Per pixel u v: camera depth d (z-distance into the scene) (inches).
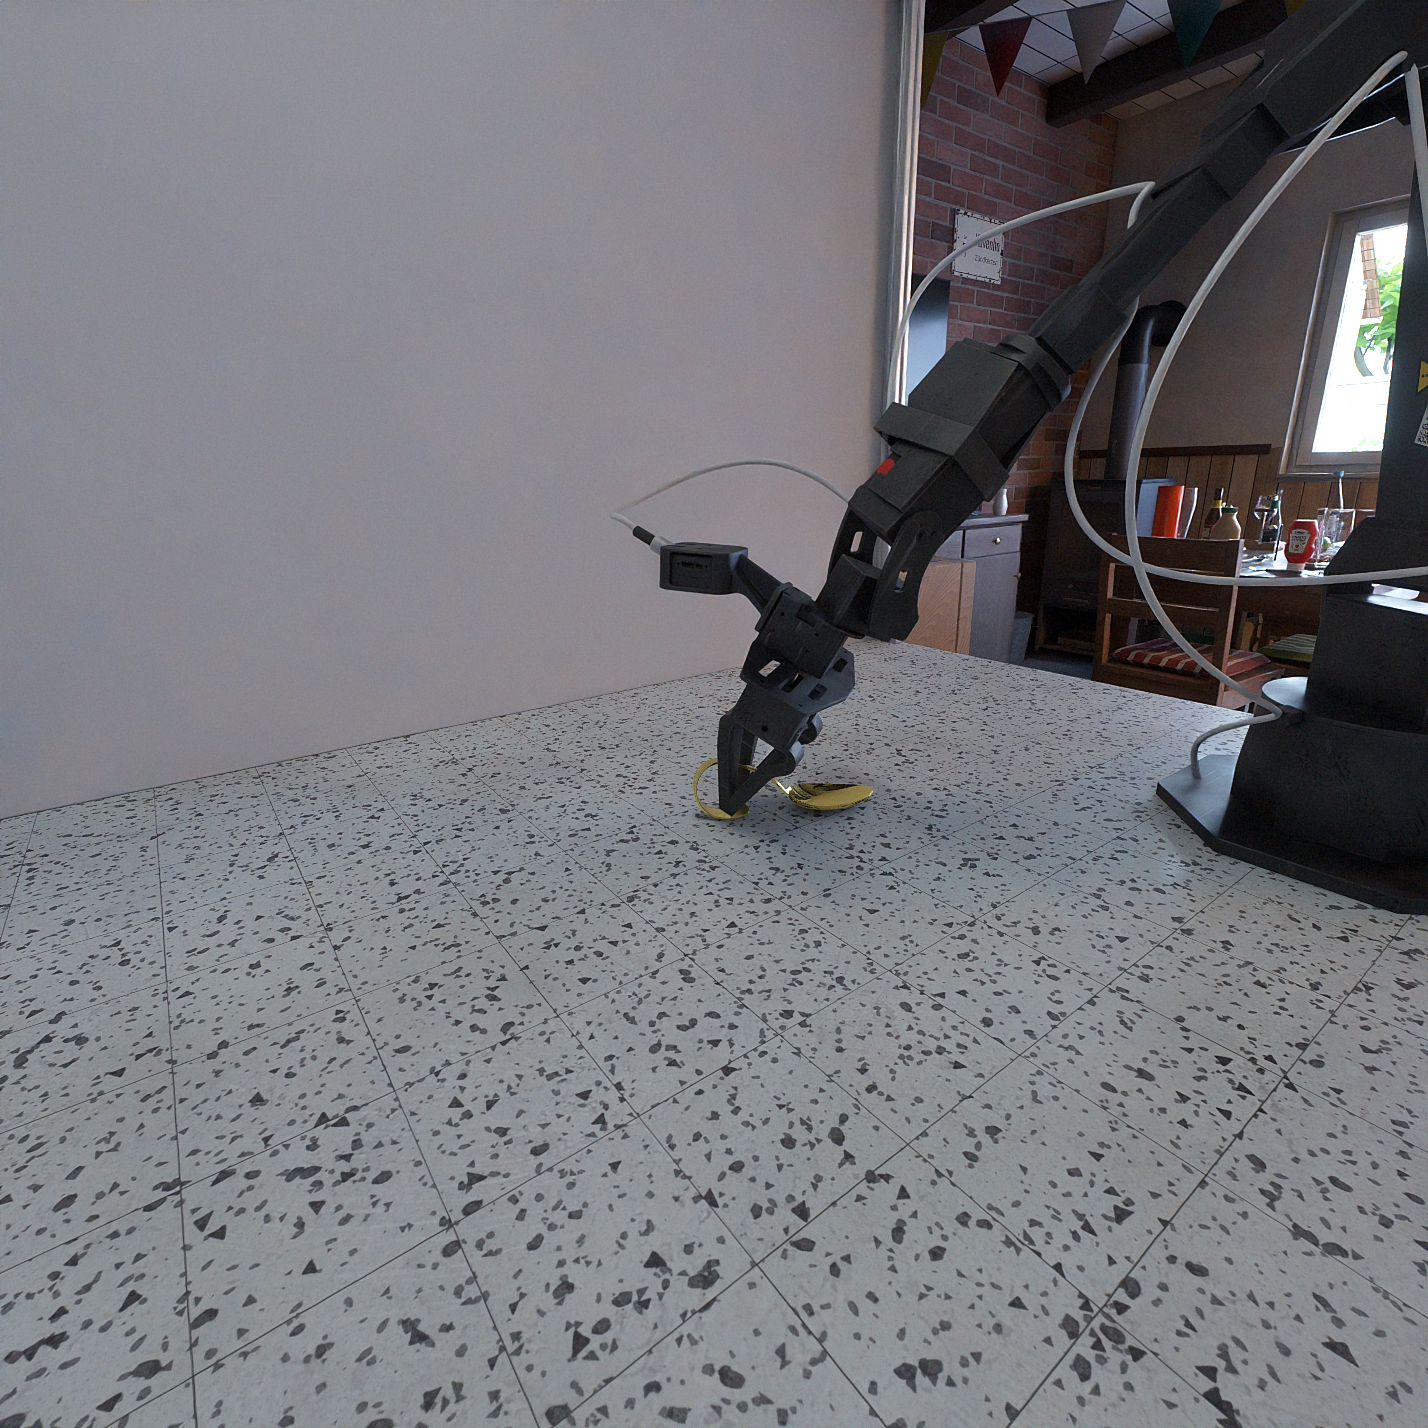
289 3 20.24
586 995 13.15
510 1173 9.82
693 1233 9.00
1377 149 132.76
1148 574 99.10
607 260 27.01
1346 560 17.89
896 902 15.80
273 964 14.15
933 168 135.60
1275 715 17.38
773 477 33.77
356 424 23.45
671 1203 9.37
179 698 22.31
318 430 22.88
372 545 24.51
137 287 19.71
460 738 26.22
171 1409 7.39
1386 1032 11.95
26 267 18.43
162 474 20.89
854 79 31.54
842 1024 12.35
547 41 24.22
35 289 18.61
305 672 24.18
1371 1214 9.07
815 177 31.49
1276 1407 7.24
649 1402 7.37
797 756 17.69
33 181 18.17
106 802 21.50
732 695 30.67
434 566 25.83
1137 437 12.99
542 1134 10.39
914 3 31.53
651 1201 9.41
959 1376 7.53
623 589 30.47
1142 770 22.37
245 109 20.19
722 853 17.96
